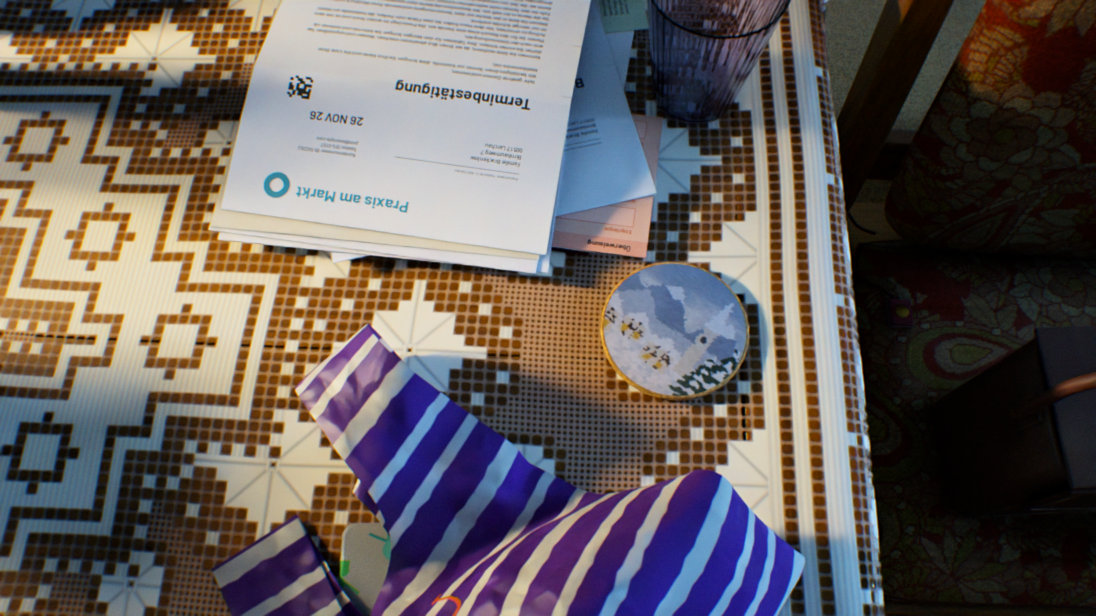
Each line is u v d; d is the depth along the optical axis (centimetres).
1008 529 70.1
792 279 49.5
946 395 72.3
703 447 46.1
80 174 53.4
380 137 50.9
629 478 45.4
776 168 53.0
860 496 44.6
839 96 145.9
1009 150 64.0
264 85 51.8
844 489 44.6
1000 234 74.3
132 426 46.8
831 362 47.4
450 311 49.4
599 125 53.2
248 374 47.9
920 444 73.2
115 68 56.8
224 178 51.4
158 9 58.8
